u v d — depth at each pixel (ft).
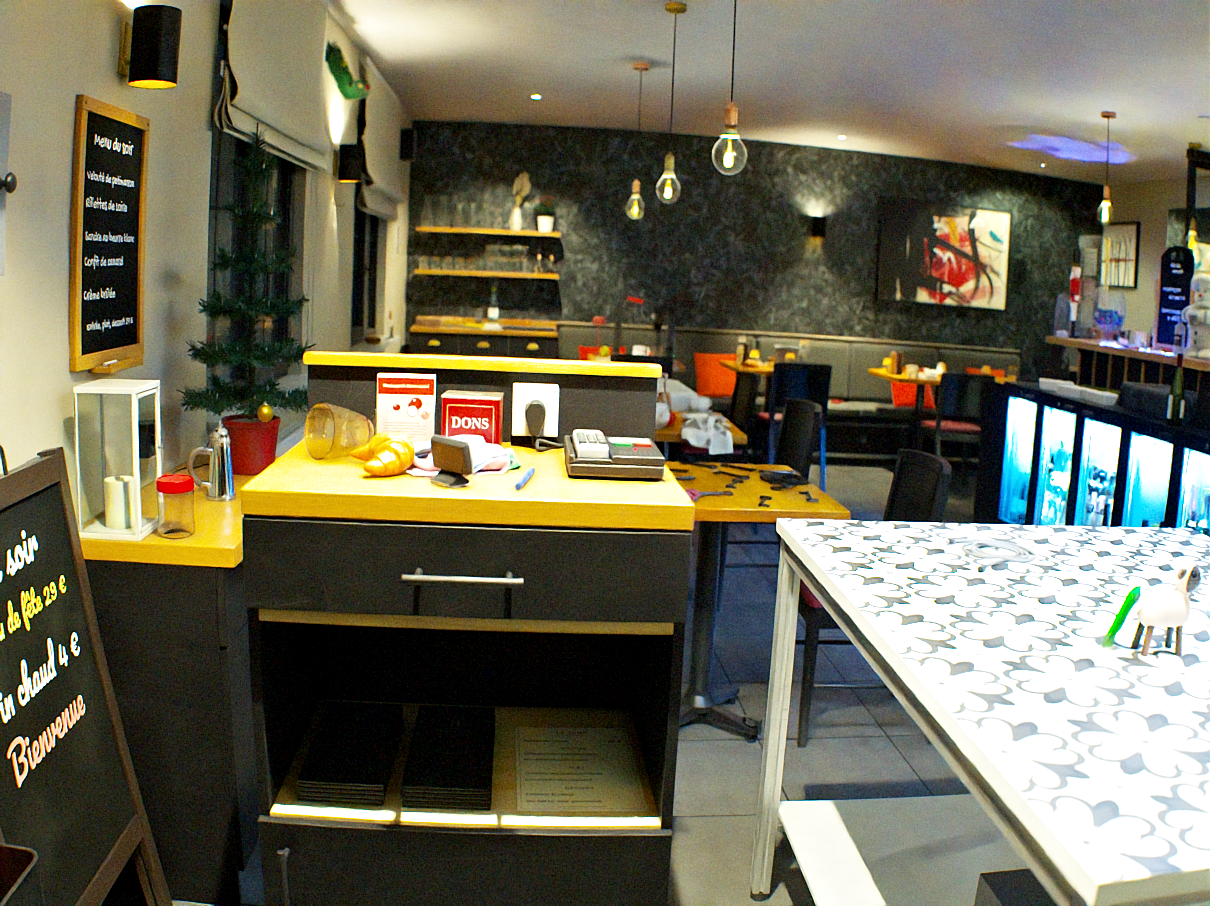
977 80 16.763
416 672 6.098
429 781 4.926
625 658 6.198
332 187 15.949
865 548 6.462
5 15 5.012
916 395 25.892
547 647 6.144
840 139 25.707
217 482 7.691
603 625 4.682
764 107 21.927
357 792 4.847
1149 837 2.887
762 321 27.939
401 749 5.499
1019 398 18.484
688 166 27.111
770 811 7.403
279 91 11.330
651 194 27.145
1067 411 16.637
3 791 4.760
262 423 8.653
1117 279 27.466
